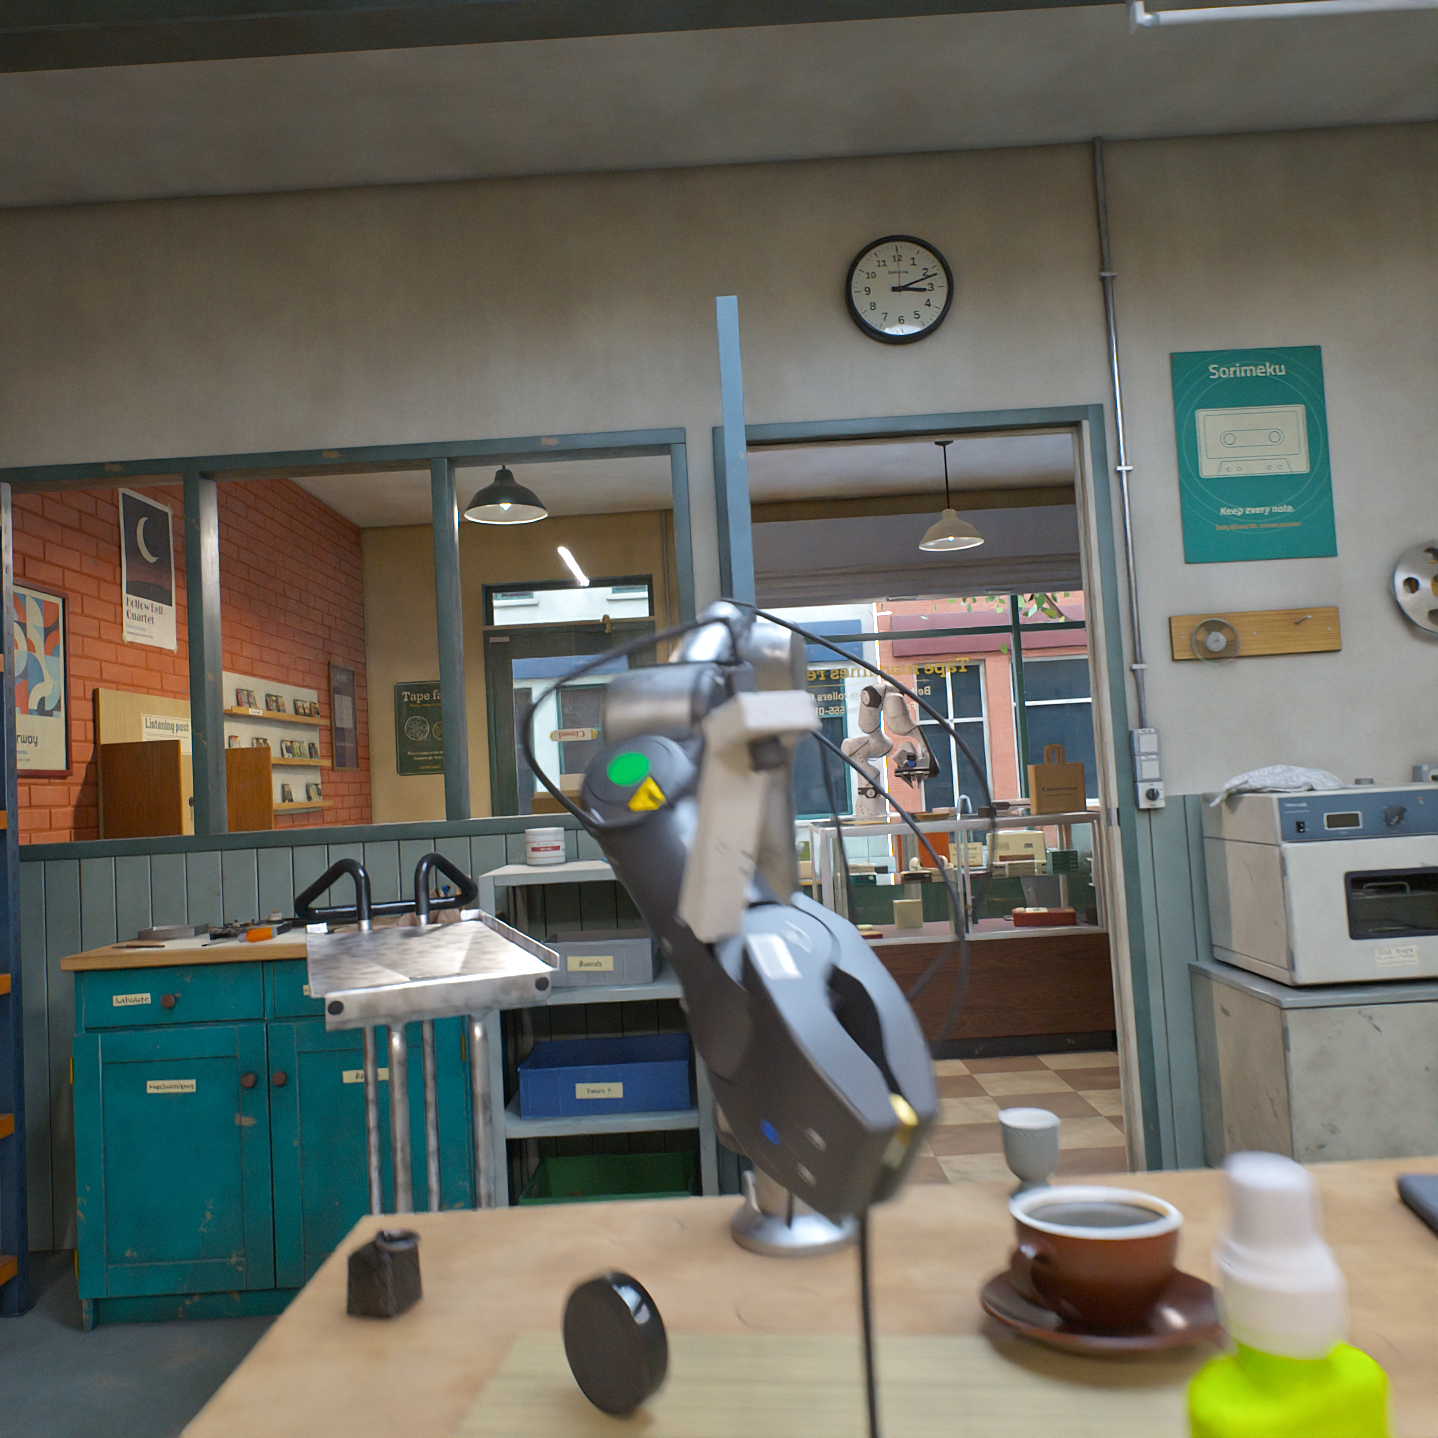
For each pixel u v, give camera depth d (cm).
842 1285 82.1
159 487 472.1
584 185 327.8
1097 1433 61.6
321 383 325.3
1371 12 230.4
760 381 324.1
